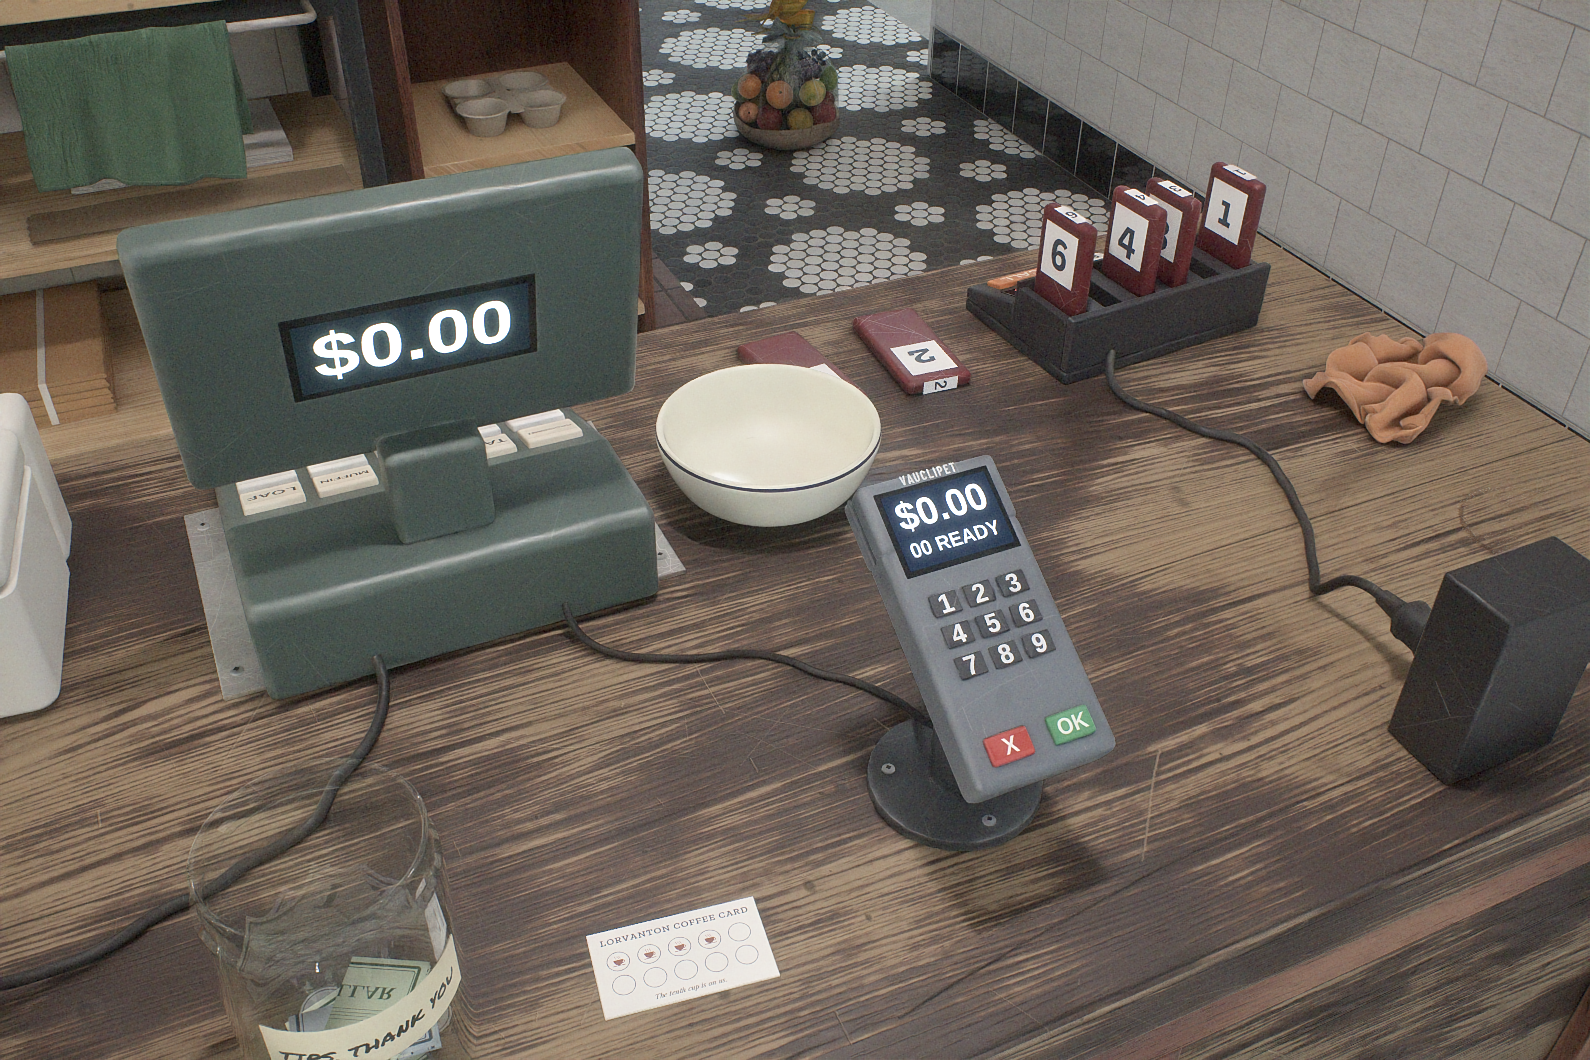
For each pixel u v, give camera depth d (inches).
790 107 149.26
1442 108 103.67
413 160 100.01
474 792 32.26
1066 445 43.56
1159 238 45.32
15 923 29.30
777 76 146.99
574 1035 27.46
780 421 42.91
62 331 100.70
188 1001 27.93
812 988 28.36
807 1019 27.81
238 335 29.70
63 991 28.06
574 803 32.05
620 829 31.48
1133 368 47.17
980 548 29.50
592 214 31.20
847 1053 27.25
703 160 148.56
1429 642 32.13
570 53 116.00
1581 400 99.21
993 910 29.91
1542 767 33.34
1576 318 97.95
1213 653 36.28
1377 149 110.09
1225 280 47.27
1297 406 45.49
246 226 28.25
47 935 29.08
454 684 34.99
